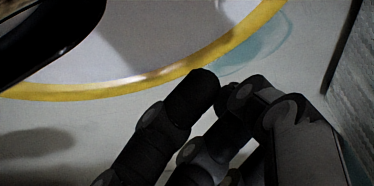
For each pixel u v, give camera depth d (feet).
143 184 0.481
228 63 1.087
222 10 0.743
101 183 0.473
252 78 0.553
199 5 0.751
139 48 0.771
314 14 1.033
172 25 0.766
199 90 0.515
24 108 0.995
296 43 1.108
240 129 0.539
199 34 0.764
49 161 1.215
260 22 0.746
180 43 0.771
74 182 1.361
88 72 0.752
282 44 1.093
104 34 0.758
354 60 1.084
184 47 0.772
